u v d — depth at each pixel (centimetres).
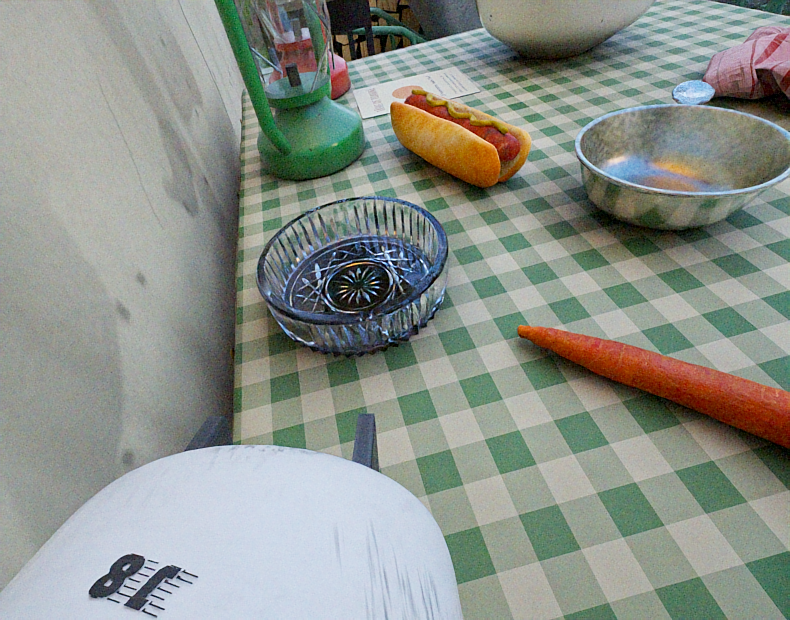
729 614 13.8
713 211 23.4
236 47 29.6
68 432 16.1
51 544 5.8
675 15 53.9
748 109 35.2
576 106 40.9
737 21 49.0
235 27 28.7
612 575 15.1
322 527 5.4
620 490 16.9
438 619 5.2
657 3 58.4
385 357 23.6
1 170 16.4
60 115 21.3
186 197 36.9
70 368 17.1
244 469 6.2
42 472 14.4
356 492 6.2
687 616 14.0
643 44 49.0
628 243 26.6
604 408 19.4
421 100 37.0
